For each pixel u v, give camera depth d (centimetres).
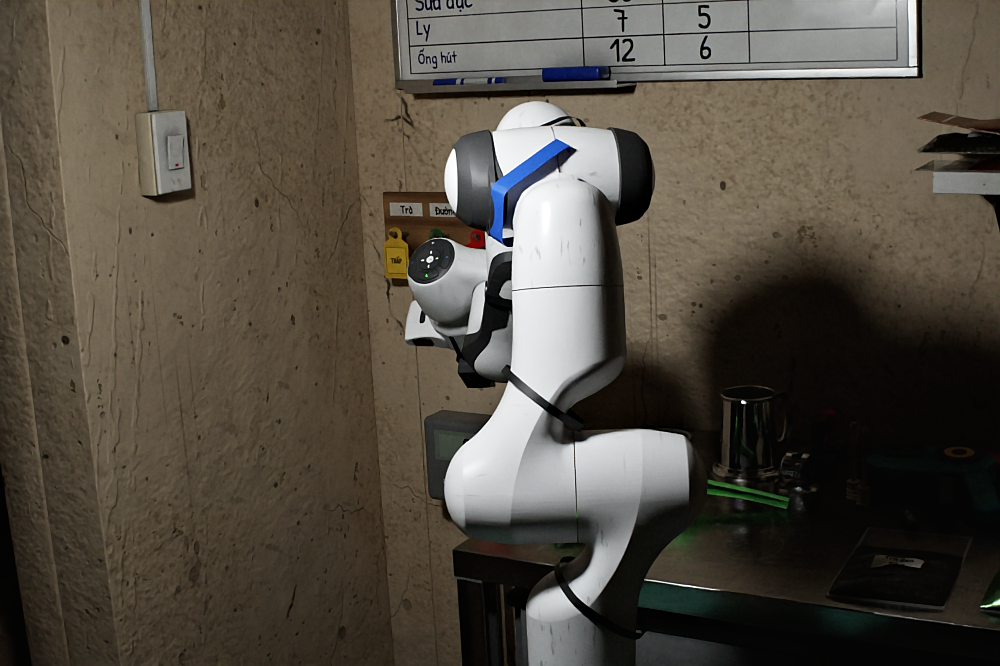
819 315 214.7
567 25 224.4
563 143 139.3
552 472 130.2
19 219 195.4
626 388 234.1
